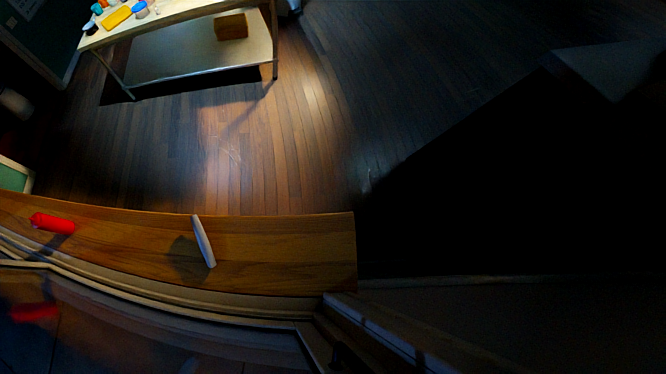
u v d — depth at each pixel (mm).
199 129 1712
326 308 259
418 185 621
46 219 638
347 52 1221
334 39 1328
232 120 1589
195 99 1866
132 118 2152
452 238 372
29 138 3026
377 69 1024
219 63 1599
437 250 436
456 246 346
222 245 476
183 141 1740
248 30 1589
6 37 2281
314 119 1222
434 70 723
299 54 1482
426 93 737
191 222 517
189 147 1687
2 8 2213
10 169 2253
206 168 1532
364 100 1032
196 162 1597
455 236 360
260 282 384
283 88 1454
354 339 148
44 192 2319
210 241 497
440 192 470
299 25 1584
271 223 437
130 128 2104
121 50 2847
